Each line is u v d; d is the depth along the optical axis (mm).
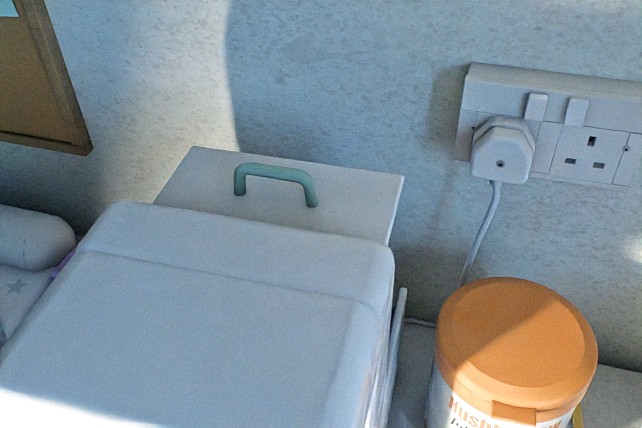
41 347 344
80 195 795
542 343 510
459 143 536
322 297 366
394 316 579
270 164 517
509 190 594
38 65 649
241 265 386
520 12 481
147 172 729
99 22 606
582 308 666
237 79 602
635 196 557
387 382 528
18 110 704
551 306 538
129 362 335
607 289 639
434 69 534
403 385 671
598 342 693
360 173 505
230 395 318
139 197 763
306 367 330
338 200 481
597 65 490
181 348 341
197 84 621
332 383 323
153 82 636
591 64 491
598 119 484
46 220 732
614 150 497
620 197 563
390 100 567
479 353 504
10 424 326
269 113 618
